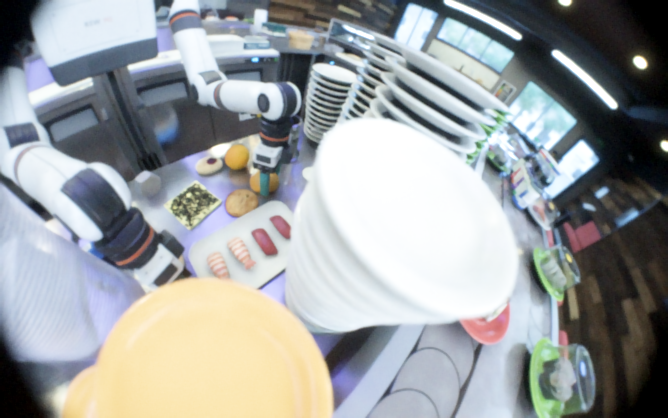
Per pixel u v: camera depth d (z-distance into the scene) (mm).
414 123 165
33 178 76
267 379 89
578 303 1206
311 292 141
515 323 237
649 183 1202
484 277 82
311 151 608
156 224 316
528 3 1405
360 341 277
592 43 1024
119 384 51
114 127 429
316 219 91
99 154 734
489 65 3624
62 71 150
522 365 189
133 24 225
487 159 693
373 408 138
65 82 169
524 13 1517
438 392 157
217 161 446
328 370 258
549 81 2755
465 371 178
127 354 63
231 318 105
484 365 183
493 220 116
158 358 73
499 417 135
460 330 214
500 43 3147
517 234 413
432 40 4216
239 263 332
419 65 145
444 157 149
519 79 3255
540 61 2688
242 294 108
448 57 4196
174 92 927
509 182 643
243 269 328
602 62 1122
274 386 88
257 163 355
